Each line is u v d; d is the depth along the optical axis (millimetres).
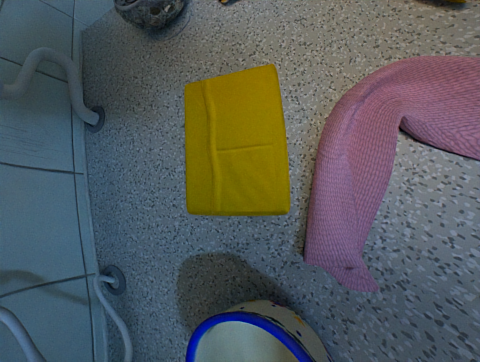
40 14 445
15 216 273
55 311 251
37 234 284
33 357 185
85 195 373
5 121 318
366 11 216
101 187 363
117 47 431
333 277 172
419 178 160
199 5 350
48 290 257
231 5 319
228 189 243
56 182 344
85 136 417
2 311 190
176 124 318
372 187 167
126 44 419
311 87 235
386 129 161
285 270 196
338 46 227
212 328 168
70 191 356
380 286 156
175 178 297
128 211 322
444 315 140
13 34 381
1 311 189
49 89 403
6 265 236
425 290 145
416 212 156
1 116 316
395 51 192
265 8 289
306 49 247
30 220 286
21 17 406
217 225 250
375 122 171
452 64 155
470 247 141
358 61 212
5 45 361
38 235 284
